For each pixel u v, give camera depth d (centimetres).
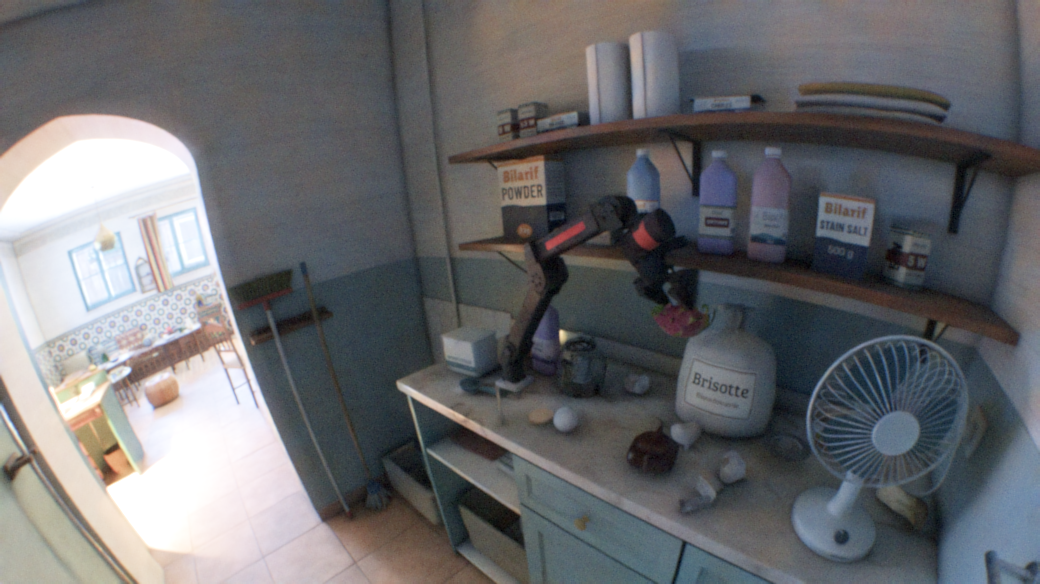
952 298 52.7
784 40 55.3
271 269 138.5
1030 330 32.8
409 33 123.5
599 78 73.9
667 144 87.0
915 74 41.2
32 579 53.8
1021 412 32.9
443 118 134.8
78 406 181.6
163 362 469.7
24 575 50.9
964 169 43.2
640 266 72.5
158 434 287.9
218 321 537.3
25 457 64.6
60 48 40.7
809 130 52.0
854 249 58.2
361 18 118.0
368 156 151.3
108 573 100.8
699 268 75.6
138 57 64.9
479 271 160.3
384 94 143.4
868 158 57.1
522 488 97.9
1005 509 31.2
